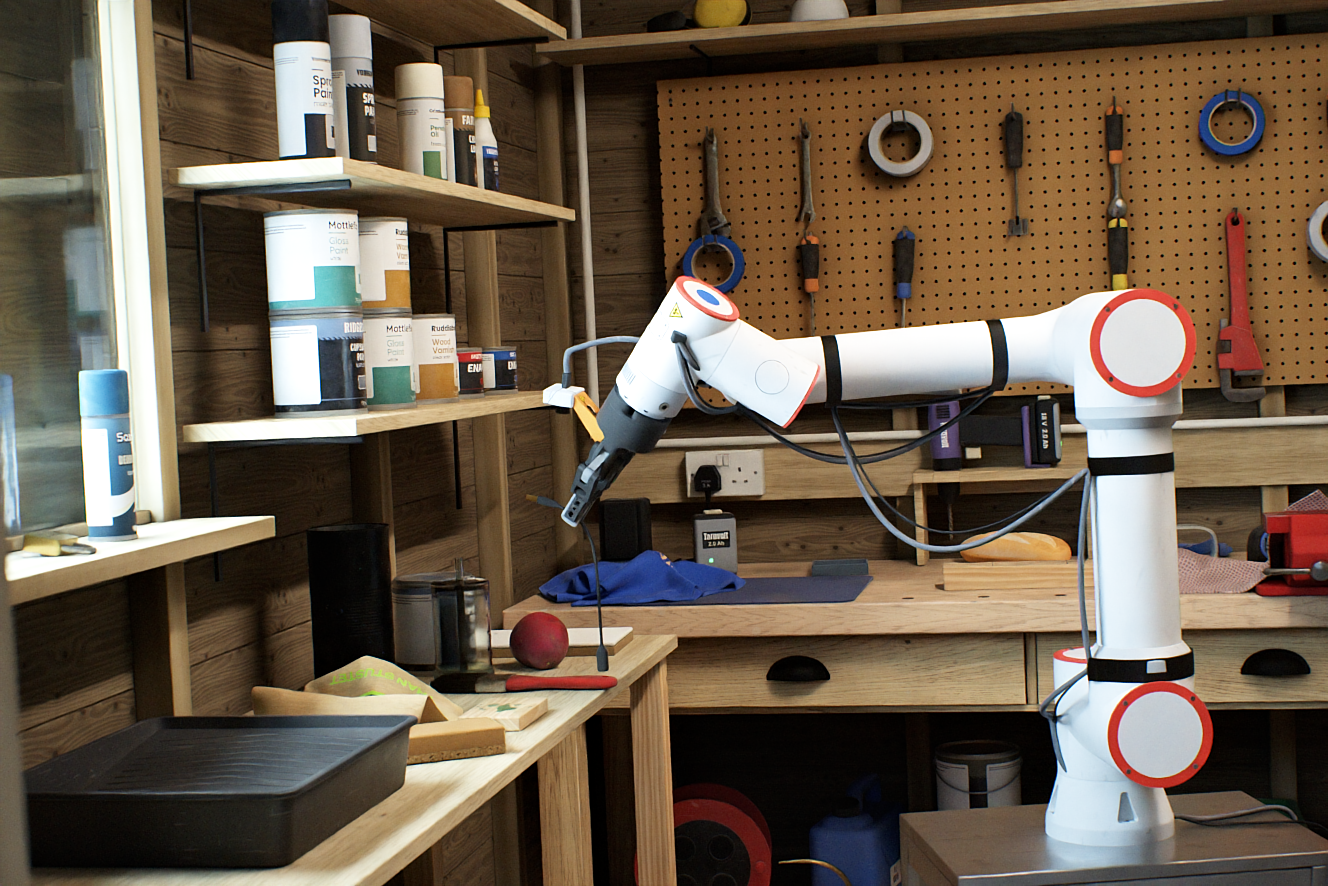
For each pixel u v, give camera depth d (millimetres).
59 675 2053
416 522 3167
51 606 2042
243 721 1987
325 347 2331
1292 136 3660
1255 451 3714
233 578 2480
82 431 1986
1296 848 2318
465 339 3455
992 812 2556
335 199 2549
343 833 1762
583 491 2323
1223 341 3664
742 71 3916
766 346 2246
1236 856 2295
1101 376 2208
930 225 3795
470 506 3449
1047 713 2401
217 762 1890
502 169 3716
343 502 2858
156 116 2213
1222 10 3592
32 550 1845
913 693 3305
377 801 1861
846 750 3950
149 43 2202
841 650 3324
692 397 2249
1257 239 3682
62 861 1684
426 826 1774
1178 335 2213
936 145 3785
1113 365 2209
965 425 3735
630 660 2652
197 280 2409
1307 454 3696
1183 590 3208
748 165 3856
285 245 2328
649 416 2280
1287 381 3685
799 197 3840
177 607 2221
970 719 3900
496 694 2437
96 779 1869
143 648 2208
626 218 3977
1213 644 3208
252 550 2540
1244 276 3661
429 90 2760
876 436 3828
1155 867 2282
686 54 3835
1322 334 3669
